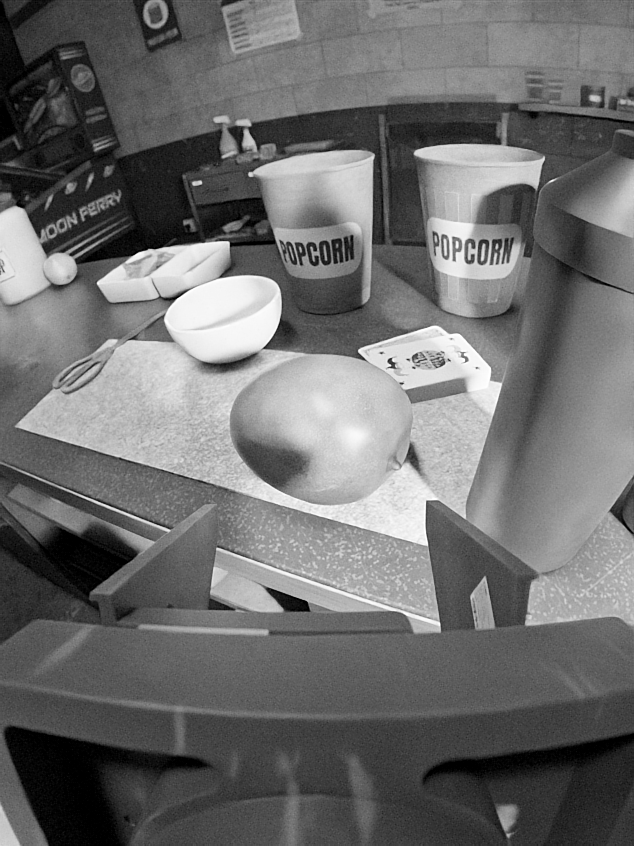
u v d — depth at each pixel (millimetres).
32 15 1735
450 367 324
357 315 443
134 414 396
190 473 326
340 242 384
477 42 1251
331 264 403
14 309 777
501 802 56
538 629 53
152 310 568
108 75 2002
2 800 50
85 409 423
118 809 64
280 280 546
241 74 1787
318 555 261
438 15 1225
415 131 1665
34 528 929
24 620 1366
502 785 55
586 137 1339
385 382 233
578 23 993
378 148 1856
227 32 1612
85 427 401
